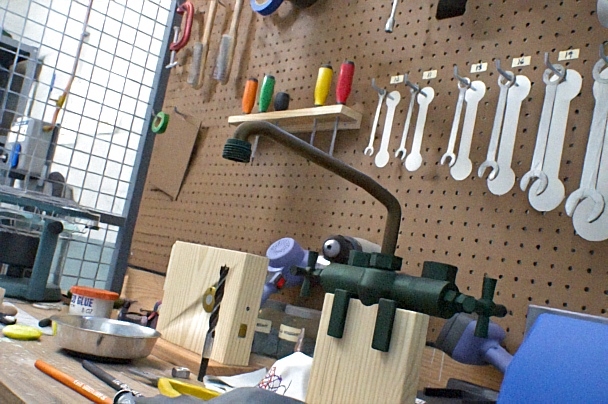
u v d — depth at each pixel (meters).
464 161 1.030
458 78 1.012
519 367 0.259
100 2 2.518
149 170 1.842
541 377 0.251
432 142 1.089
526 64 0.986
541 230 0.932
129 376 0.760
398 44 1.204
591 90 0.900
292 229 1.310
